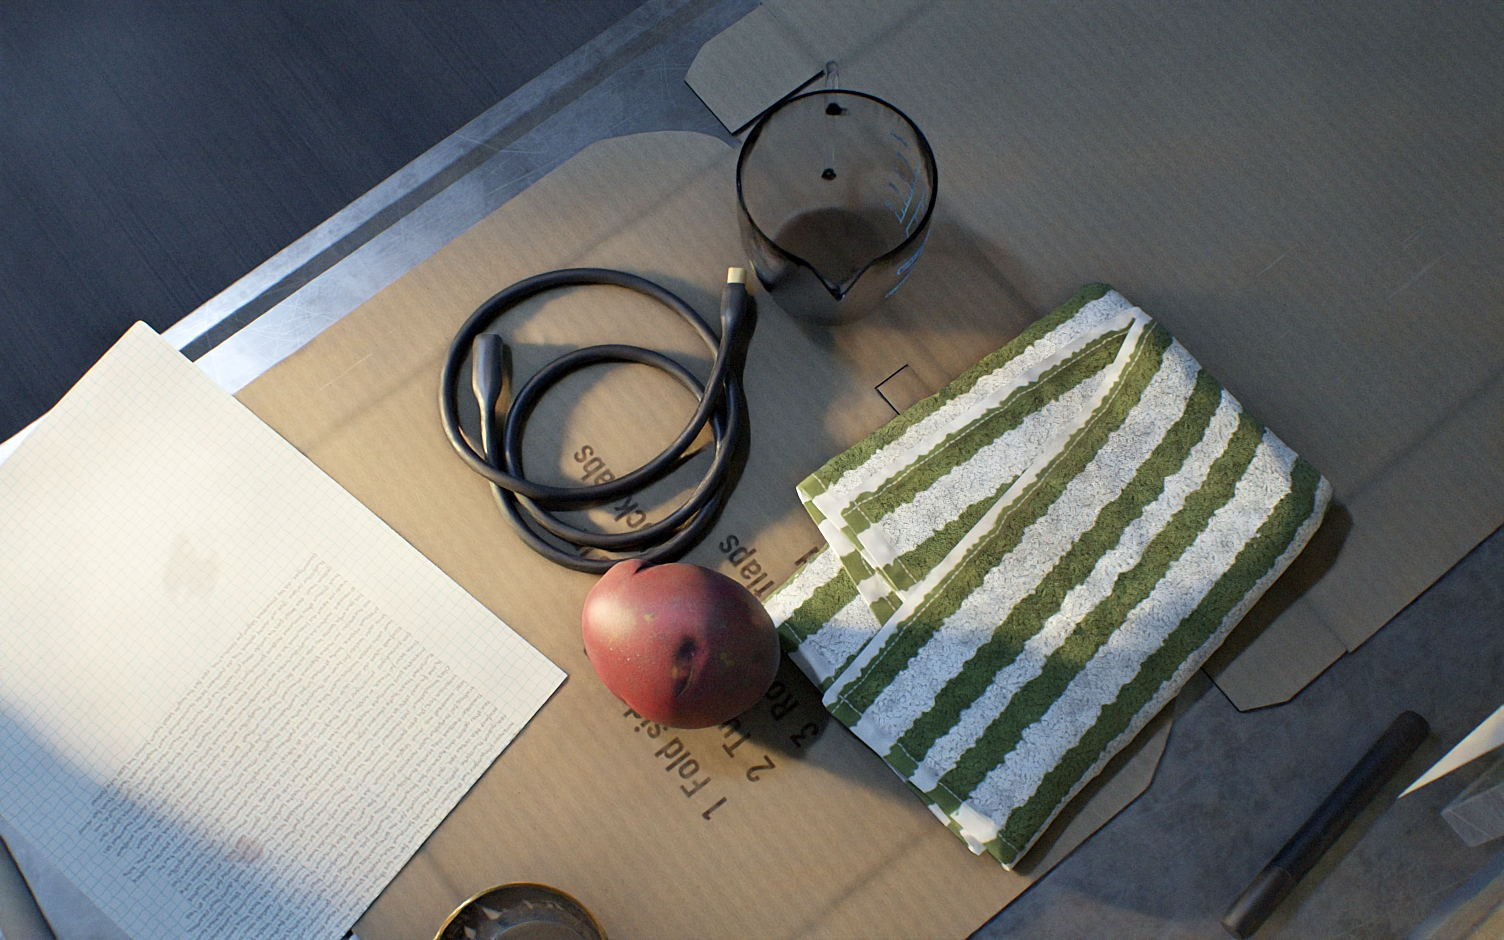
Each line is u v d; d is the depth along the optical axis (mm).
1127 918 871
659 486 931
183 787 886
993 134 990
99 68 2023
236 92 2014
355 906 868
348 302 964
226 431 938
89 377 942
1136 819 884
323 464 934
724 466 921
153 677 901
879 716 881
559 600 913
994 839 862
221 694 898
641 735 893
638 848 877
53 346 1924
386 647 905
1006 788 864
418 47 2031
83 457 935
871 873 874
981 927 869
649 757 890
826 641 900
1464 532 925
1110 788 886
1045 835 879
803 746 892
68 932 867
